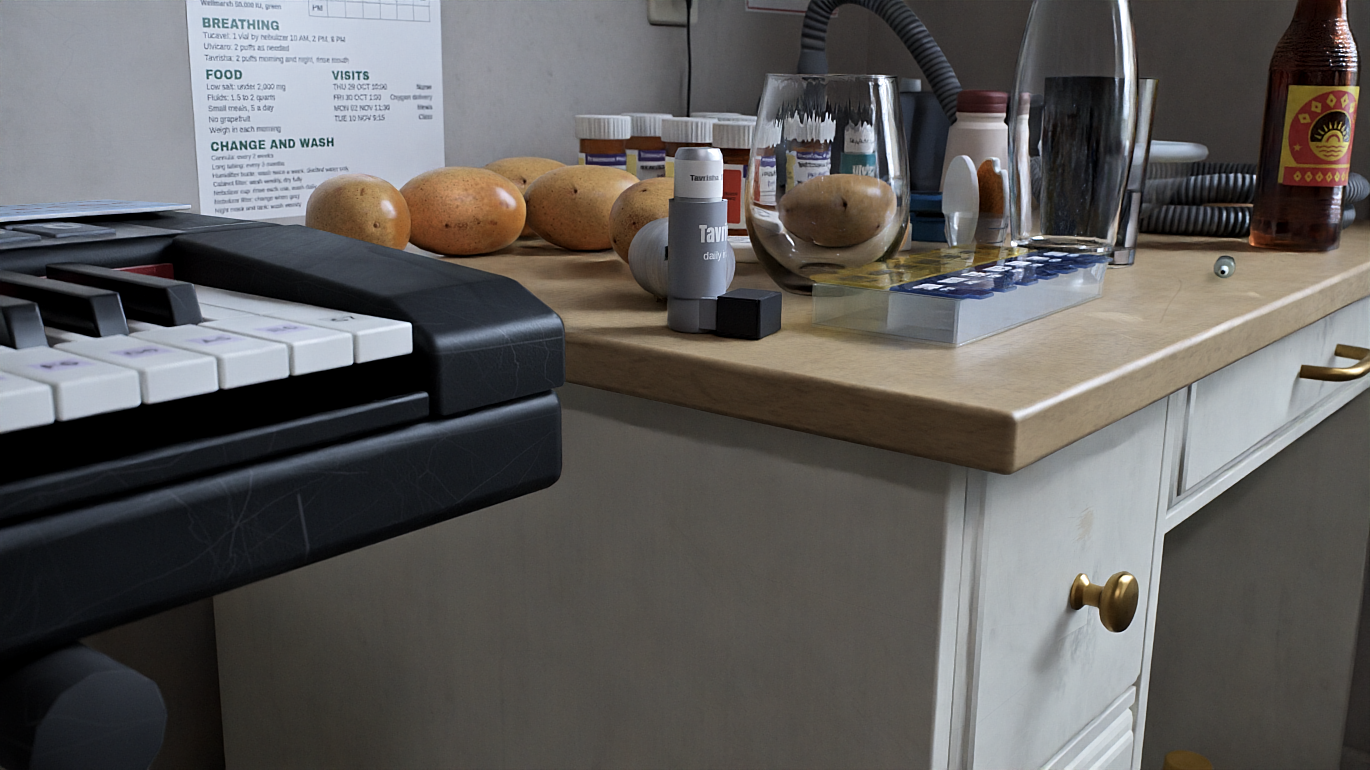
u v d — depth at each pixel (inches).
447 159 41.77
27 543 12.83
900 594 21.54
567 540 26.26
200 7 34.51
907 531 21.25
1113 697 27.88
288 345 15.20
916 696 21.69
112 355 14.43
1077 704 26.23
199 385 14.31
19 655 12.98
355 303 17.24
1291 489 49.07
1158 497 28.71
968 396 20.31
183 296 16.54
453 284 17.93
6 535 12.69
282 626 33.36
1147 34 51.84
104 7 32.59
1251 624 50.86
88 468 13.22
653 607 25.09
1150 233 41.79
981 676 22.35
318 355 15.45
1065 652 25.26
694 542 24.15
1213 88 50.65
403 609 30.05
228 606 34.83
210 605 37.59
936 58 45.24
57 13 31.73
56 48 31.84
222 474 14.49
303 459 15.24
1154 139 52.37
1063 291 30.32
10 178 31.48
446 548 28.70
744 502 23.26
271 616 33.60
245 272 18.70
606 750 26.60
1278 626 50.23
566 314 26.61
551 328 18.04
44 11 31.49
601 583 25.86
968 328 25.75
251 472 14.73
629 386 23.96
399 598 30.07
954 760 22.48
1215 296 29.93
